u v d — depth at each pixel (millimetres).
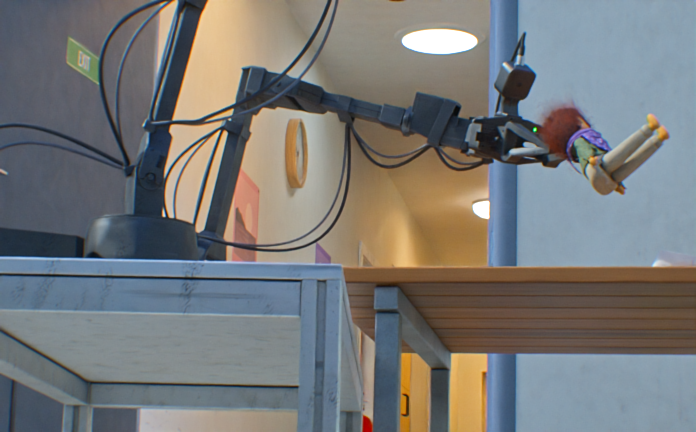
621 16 4450
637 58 4421
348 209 8923
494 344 2792
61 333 2180
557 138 2297
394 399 2212
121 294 1716
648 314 2422
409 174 10439
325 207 8230
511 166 4401
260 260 6743
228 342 2226
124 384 2768
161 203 1939
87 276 1731
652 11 4440
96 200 4195
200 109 5796
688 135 4360
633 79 4411
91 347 2318
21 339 2252
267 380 2681
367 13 7408
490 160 2515
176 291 1715
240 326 2071
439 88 8541
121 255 1903
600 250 4336
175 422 5447
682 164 4348
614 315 2440
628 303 2327
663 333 2611
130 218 1912
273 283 1714
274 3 7047
